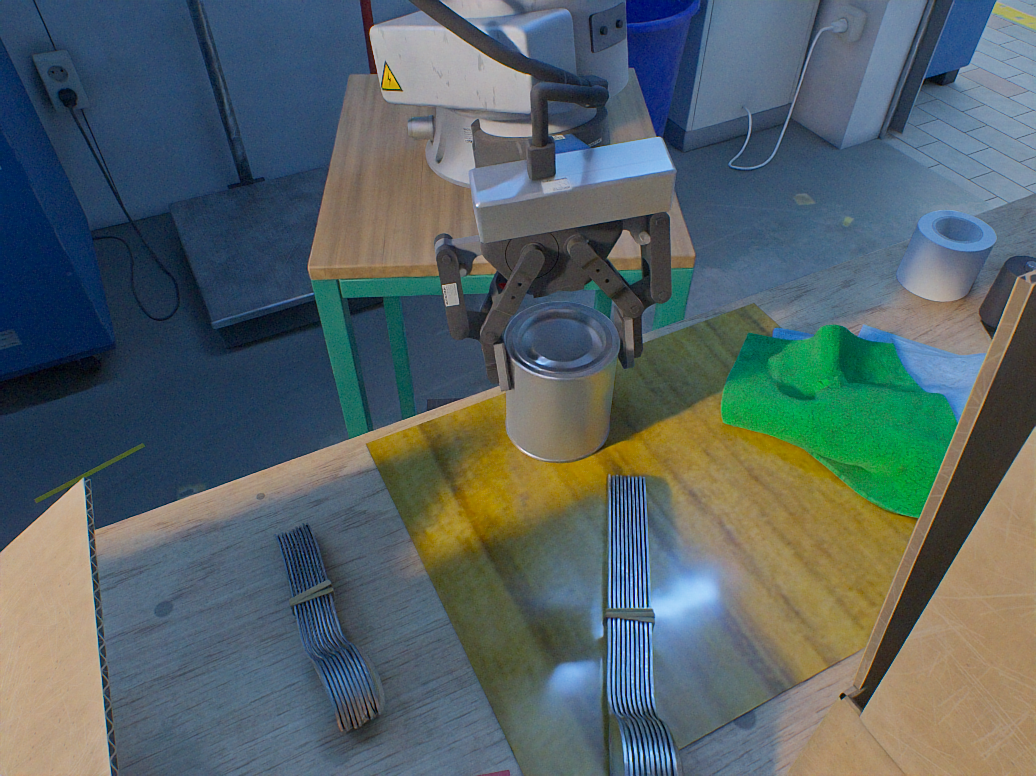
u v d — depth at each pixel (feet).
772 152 7.943
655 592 1.543
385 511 1.681
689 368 1.973
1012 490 0.425
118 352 5.952
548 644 1.469
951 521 0.588
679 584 1.555
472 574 1.571
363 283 2.504
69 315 5.161
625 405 1.887
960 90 8.814
